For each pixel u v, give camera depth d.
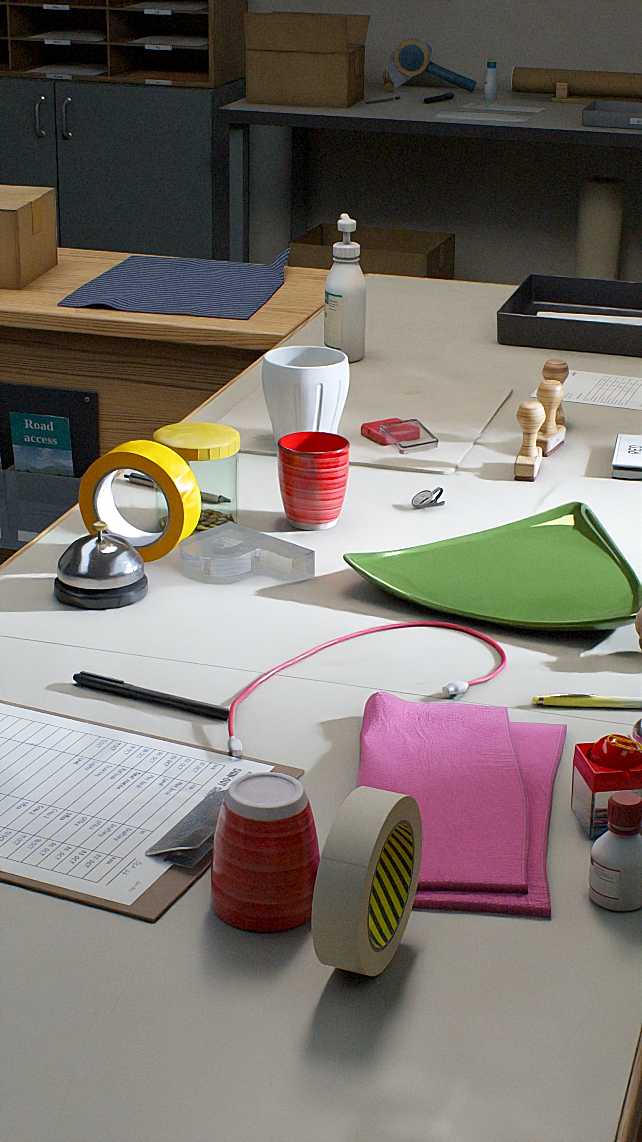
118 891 1.247
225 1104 1.049
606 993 1.154
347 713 1.507
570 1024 1.124
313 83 5.006
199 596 1.727
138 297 2.769
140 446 1.778
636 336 2.503
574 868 1.290
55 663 1.586
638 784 1.315
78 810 1.347
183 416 2.725
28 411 2.788
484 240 5.564
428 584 1.737
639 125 4.744
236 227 5.113
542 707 1.523
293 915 1.210
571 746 1.460
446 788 1.373
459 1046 1.102
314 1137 1.024
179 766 1.412
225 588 1.745
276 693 1.539
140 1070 1.076
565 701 1.521
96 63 5.675
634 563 1.820
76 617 1.677
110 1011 1.128
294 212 5.638
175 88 5.333
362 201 5.628
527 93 5.337
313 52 4.978
